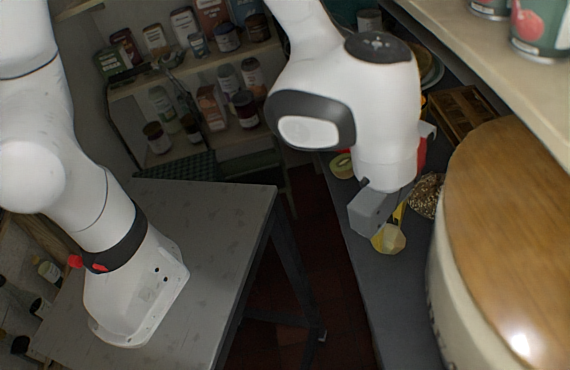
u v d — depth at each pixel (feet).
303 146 1.365
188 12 4.145
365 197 1.559
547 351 0.675
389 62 1.072
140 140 5.095
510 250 0.854
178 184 2.574
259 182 5.493
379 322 1.676
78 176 1.315
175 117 5.170
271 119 1.343
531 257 0.820
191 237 2.212
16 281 2.770
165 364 1.675
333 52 1.195
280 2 1.347
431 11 1.295
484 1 1.148
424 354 1.513
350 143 1.302
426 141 1.477
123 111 4.714
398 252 1.911
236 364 4.422
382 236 1.790
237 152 6.244
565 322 0.692
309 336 3.821
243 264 1.998
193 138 4.841
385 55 1.079
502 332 0.751
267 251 5.540
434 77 2.812
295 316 4.021
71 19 3.668
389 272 1.845
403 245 1.865
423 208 1.978
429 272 1.244
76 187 1.324
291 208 5.641
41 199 1.117
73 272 2.221
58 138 1.167
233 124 5.118
